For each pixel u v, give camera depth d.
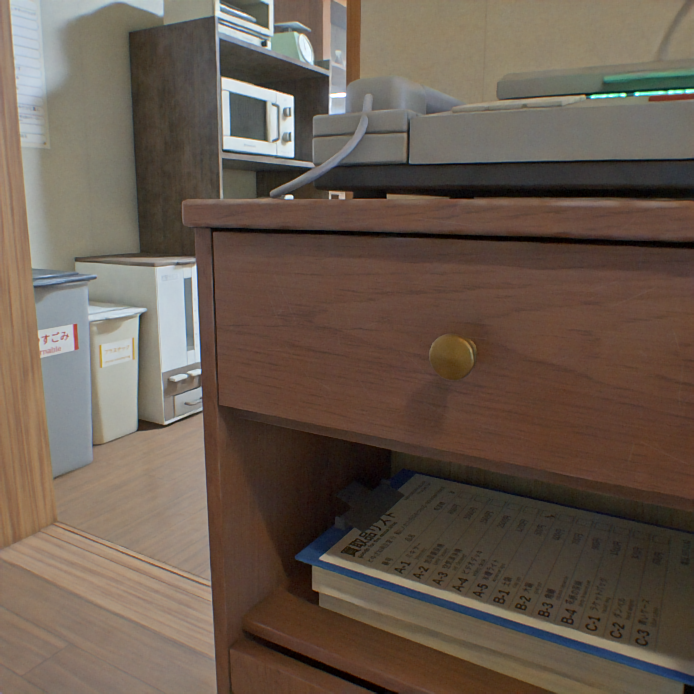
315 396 0.460
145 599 1.269
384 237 0.409
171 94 2.383
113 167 2.467
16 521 1.470
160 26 2.350
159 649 1.123
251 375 0.486
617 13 0.620
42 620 1.196
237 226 0.455
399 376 0.423
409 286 0.407
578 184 0.360
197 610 1.237
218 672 0.572
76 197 2.338
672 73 0.465
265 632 0.561
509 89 0.535
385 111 0.410
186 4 2.348
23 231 1.413
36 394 1.490
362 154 0.423
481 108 0.406
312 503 0.662
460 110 0.413
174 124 2.403
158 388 2.238
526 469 0.412
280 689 0.536
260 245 0.459
